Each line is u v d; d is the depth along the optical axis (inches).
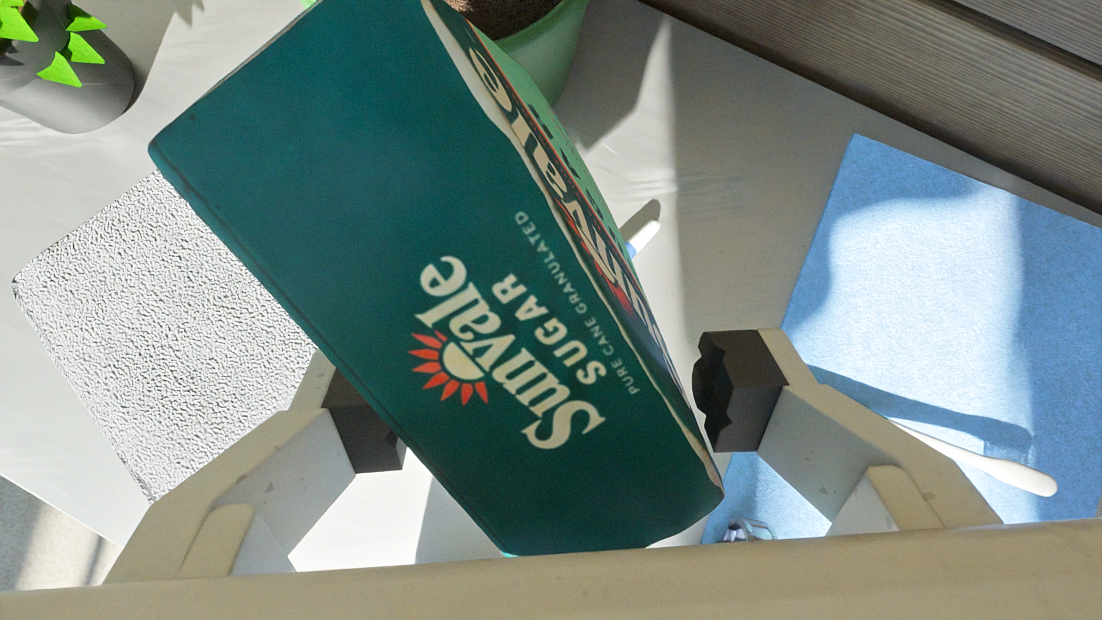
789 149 13.23
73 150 13.22
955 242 12.68
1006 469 11.15
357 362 2.79
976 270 12.56
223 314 12.10
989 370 12.16
